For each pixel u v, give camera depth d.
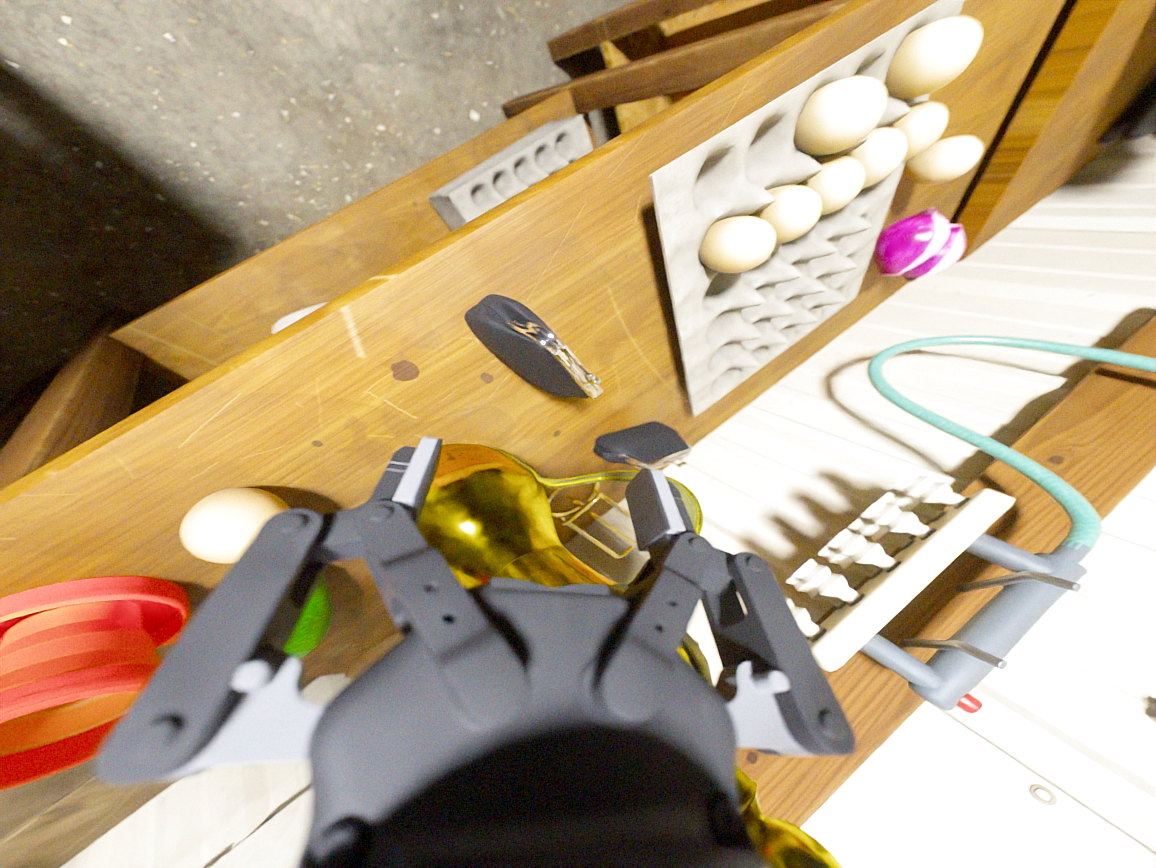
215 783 0.488
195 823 0.461
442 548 0.215
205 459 0.193
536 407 0.309
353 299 0.186
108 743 0.056
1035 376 0.470
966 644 0.250
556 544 0.226
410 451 0.129
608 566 0.506
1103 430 0.391
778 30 0.450
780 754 0.091
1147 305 0.491
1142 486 0.383
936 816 0.295
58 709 0.190
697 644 0.176
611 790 0.067
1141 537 0.359
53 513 0.172
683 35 0.756
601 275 0.260
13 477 0.275
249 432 0.197
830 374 0.585
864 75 0.259
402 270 0.190
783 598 0.111
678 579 0.102
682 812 0.066
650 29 0.754
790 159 0.254
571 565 0.206
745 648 0.105
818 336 0.553
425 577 0.084
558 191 0.206
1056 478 0.327
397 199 0.654
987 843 0.280
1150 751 0.283
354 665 0.307
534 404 0.305
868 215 0.366
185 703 0.061
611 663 0.077
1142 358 0.383
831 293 0.416
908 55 0.247
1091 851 0.265
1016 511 0.370
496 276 0.218
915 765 0.313
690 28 0.740
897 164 0.274
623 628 0.090
